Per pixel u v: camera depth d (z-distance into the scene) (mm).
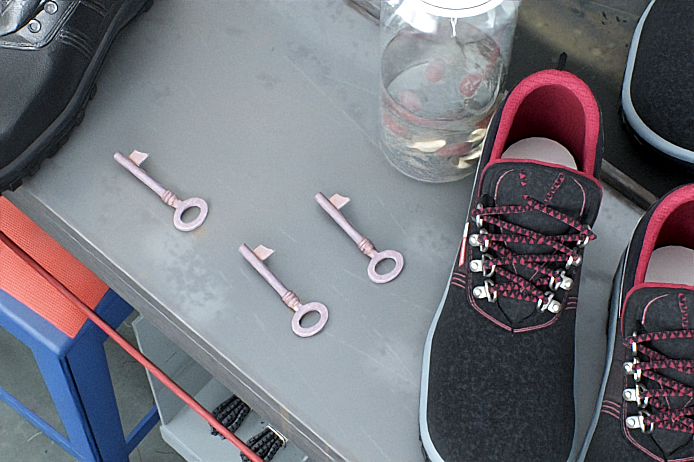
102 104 1112
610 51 1135
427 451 950
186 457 1414
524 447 914
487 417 921
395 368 1011
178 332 1055
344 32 1144
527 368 934
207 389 1422
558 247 922
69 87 1065
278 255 1052
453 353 947
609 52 1135
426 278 1043
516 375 931
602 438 925
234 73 1126
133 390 1808
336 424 991
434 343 970
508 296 939
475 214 930
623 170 1085
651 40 1065
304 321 1027
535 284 932
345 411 996
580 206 935
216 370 1055
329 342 1020
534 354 938
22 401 1801
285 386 1004
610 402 925
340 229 1062
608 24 1147
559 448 922
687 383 890
